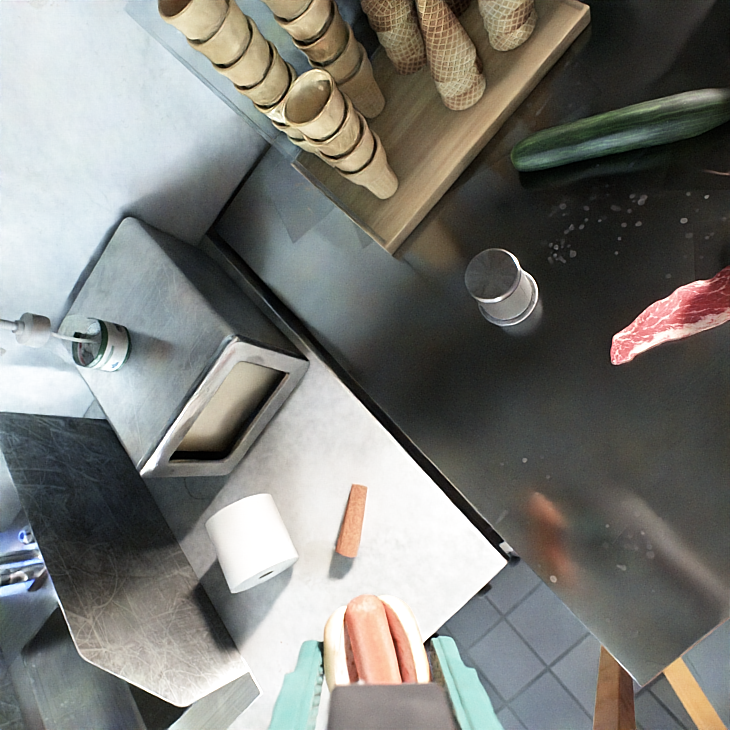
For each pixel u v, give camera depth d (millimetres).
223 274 656
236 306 565
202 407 502
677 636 386
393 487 522
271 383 606
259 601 584
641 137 426
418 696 123
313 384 591
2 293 591
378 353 554
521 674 1261
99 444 708
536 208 491
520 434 467
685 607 386
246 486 618
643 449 416
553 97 499
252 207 686
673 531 397
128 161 583
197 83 574
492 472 475
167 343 513
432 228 544
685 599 387
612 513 420
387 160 562
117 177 587
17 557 733
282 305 699
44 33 459
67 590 502
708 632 377
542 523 446
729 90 400
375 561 520
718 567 380
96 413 792
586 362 448
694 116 405
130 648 499
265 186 679
